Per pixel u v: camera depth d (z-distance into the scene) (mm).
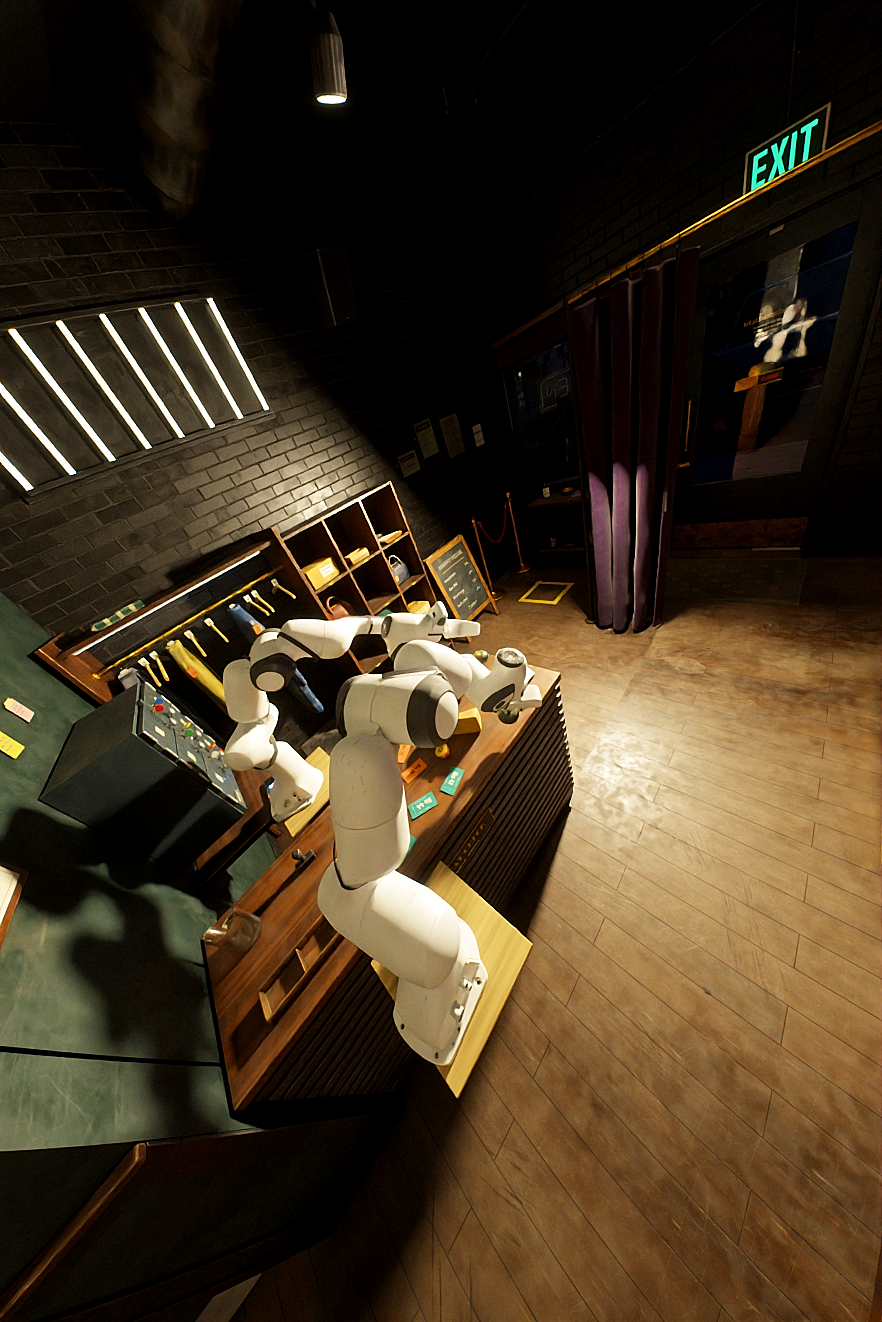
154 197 1419
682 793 1487
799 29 1246
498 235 2424
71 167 1304
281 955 781
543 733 1207
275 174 1778
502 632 3087
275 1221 714
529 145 2023
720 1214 715
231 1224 618
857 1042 826
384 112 1841
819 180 1458
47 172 1265
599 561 2245
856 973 916
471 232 2519
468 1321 716
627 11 1488
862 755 1325
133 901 800
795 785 1341
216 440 1883
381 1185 936
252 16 1199
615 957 1155
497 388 3152
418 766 1088
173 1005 673
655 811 1473
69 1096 429
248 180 1707
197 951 849
